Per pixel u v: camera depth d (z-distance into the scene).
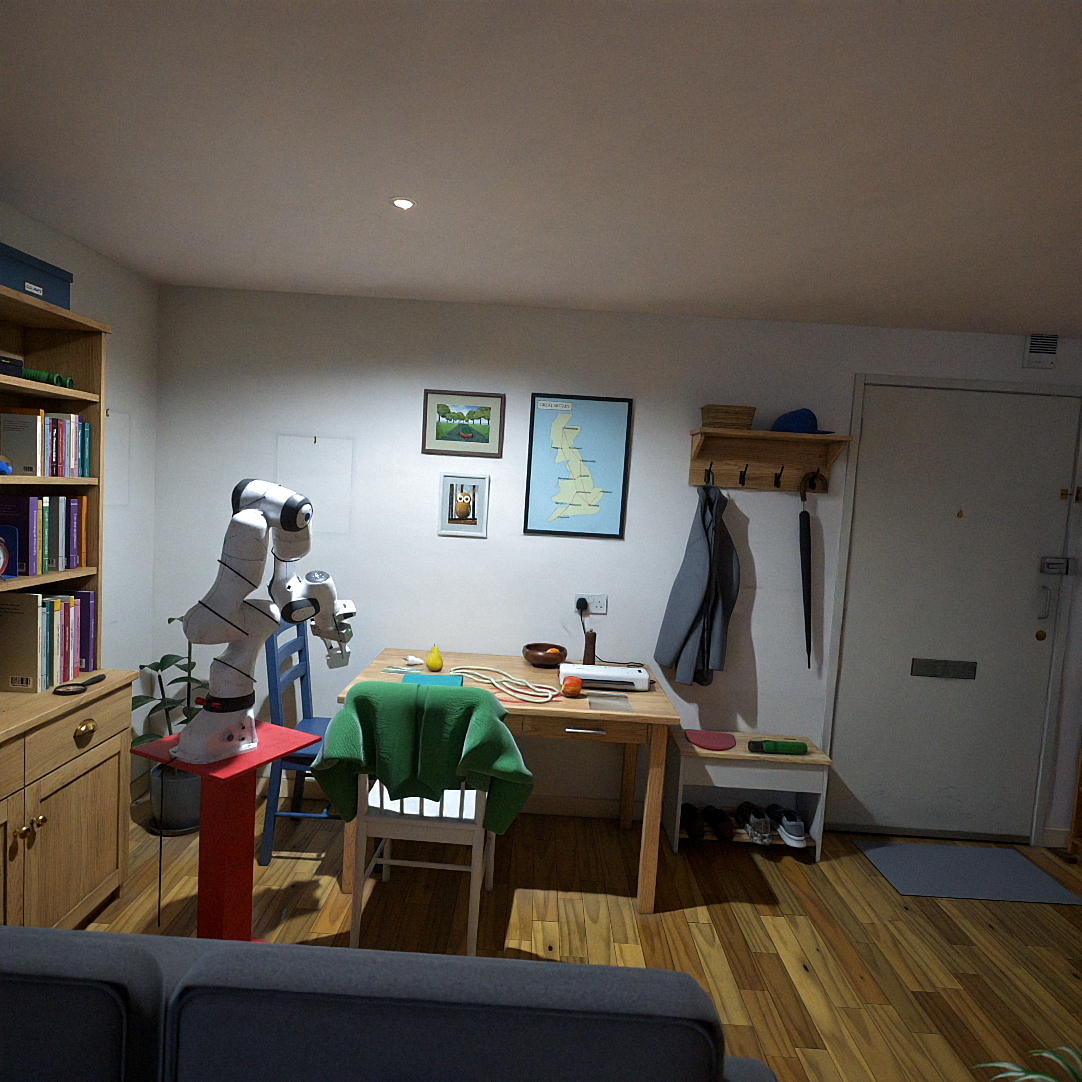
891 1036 2.017
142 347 3.017
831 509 3.149
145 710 3.217
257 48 1.331
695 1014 0.885
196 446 3.165
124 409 2.916
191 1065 0.879
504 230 2.199
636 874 2.794
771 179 1.741
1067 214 1.837
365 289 2.986
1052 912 2.705
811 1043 1.972
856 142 1.540
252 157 1.795
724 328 3.096
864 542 3.158
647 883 2.526
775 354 3.101
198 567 3.206
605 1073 0.856
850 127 1.481
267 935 2.291
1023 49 1.201
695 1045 0.876
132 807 3.089
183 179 1.959
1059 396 3.099
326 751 2.018
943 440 3.120
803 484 3.092
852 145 1.554
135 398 2.989
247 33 1.287
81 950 0.920
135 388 2.985
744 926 2.496
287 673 2.815
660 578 3.182
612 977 0.932
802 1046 1.959
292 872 2.661
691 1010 0.888
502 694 2.590
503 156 1.706
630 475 3.149
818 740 3.228
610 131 1.557
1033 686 3.196
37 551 2.120
